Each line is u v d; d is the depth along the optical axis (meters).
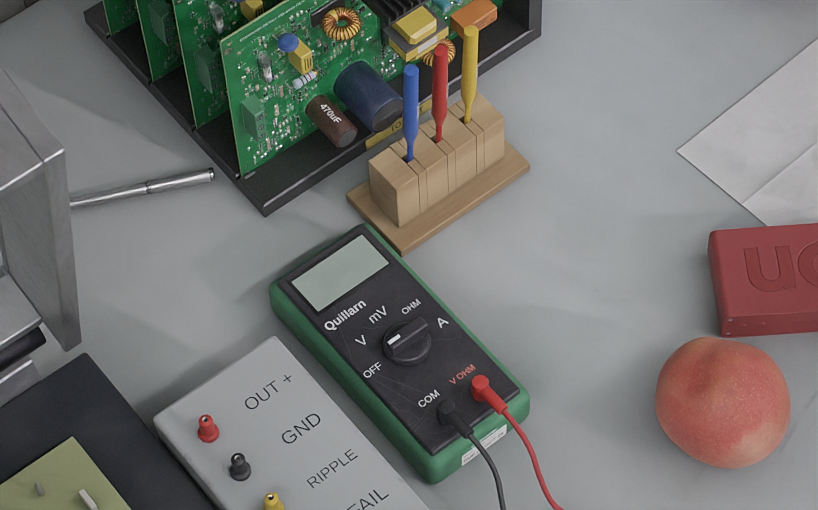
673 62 1.420
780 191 1.358
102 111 1.413
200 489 1.201
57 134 1.404
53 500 1.176
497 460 1.259
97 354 1.309
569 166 1.375
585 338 1.303
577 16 1.445
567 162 1.377
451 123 1.332
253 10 1.308
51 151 0.945
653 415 1.272
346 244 1.304
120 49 1.425
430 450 1.224
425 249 1.344
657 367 1.290
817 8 1.441
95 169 1.387
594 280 1.326
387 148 1.323
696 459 1.255
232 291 1.331
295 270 1.295
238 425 1.196
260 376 1.214
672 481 1.247
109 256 1.349
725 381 1.195
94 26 1.443
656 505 1.239
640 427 1.268
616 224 1.349
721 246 1.305
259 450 1.187
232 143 1.378
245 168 1.360
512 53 1.427
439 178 1.332
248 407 1.202
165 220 1.363
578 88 1.410
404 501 1.166
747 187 1.360
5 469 1.199
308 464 1.181
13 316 1.188
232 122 1.313
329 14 1.284
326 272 1.292
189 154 1.391
